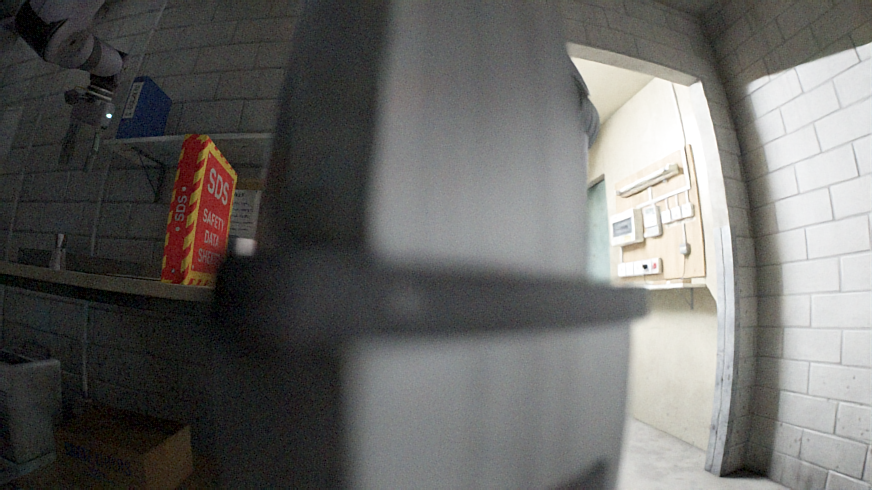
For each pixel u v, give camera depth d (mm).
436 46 97
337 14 93
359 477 55
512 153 110
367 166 82
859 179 765
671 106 1924
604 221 2977
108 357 1036
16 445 628
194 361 1071
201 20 1283
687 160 1793
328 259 56
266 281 51
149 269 1086
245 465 58
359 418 56
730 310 1278
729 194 1350
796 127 1045
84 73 1204
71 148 543
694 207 1741
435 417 65
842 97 794
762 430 1105
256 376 60
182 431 864
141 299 562
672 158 1931
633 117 2361
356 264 58
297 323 51
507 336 76
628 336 115
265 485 56
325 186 83
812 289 980
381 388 59
